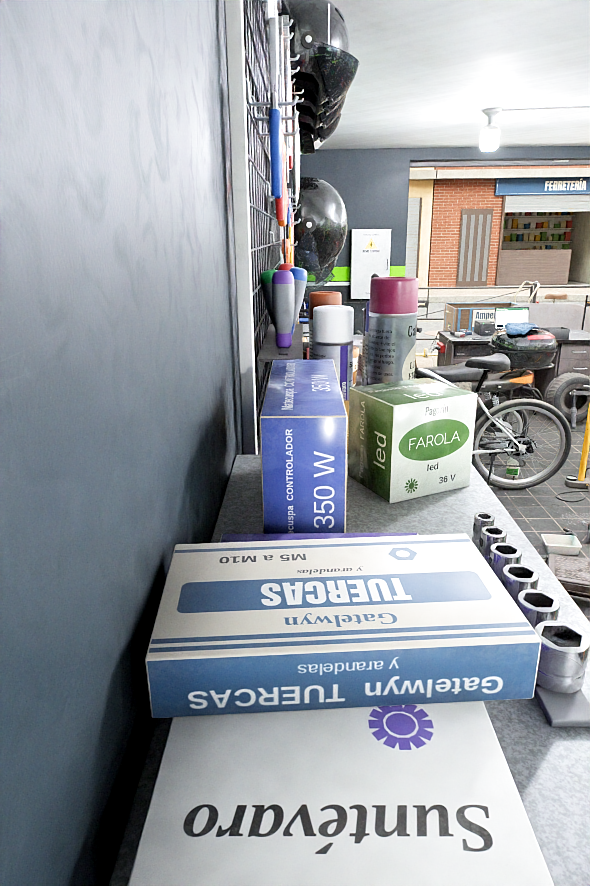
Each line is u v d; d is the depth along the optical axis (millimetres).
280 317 817
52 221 183
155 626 260
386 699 253
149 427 297
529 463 4573
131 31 271
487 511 525
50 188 182
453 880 186
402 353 831
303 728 244
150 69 304
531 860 192
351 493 565
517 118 4339
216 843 199
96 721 219
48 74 181
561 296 7755
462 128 4729
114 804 239
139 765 275
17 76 161
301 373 543
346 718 249
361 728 244
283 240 1155
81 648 205
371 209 5960
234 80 570
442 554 315
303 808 210
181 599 279
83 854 205
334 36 1616
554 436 5170
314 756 231
